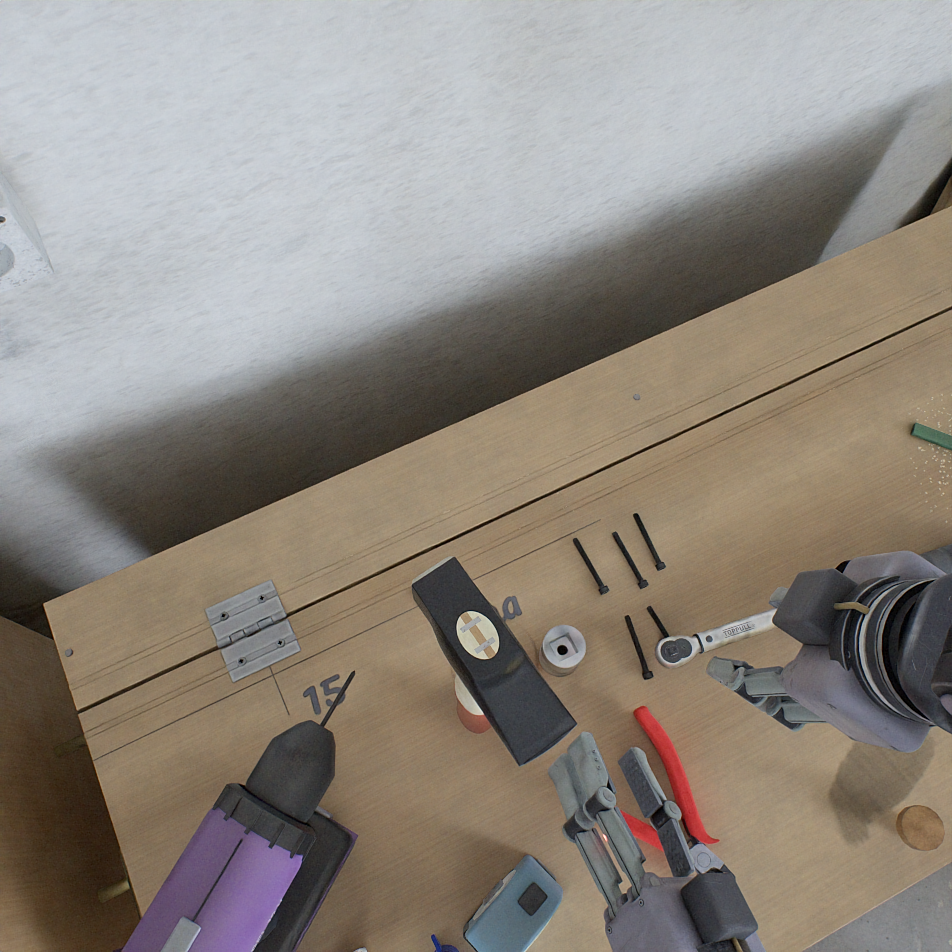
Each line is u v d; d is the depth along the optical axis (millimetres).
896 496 789
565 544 767
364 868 669
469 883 667
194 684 718
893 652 374
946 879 1426
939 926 1401
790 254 1222
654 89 768
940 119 1074
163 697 714
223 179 632
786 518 780
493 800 689
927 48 918
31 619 1120
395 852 674
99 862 834
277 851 482
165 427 877
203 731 705
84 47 500
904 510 784
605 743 706
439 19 597
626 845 568
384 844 676
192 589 748
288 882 493
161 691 716
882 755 706
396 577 754
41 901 696
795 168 1012
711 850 678
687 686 724
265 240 707
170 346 769
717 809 689
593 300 1067
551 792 692
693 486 789
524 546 766
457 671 427
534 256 916
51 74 505
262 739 703
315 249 745
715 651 735
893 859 678
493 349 1057
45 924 686
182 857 488
